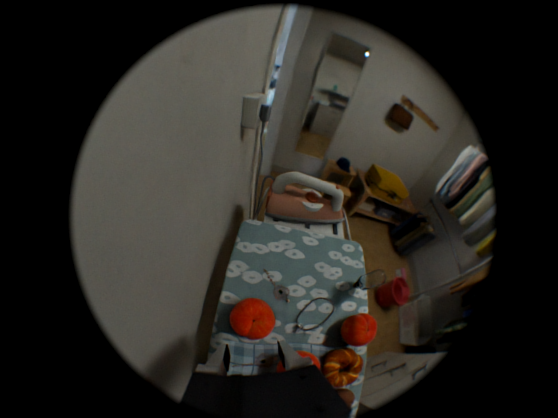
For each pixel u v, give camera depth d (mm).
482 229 400
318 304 299
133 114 51
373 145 1420
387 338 908
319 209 414
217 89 145
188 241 203
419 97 748
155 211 115
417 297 1183
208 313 340
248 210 829
